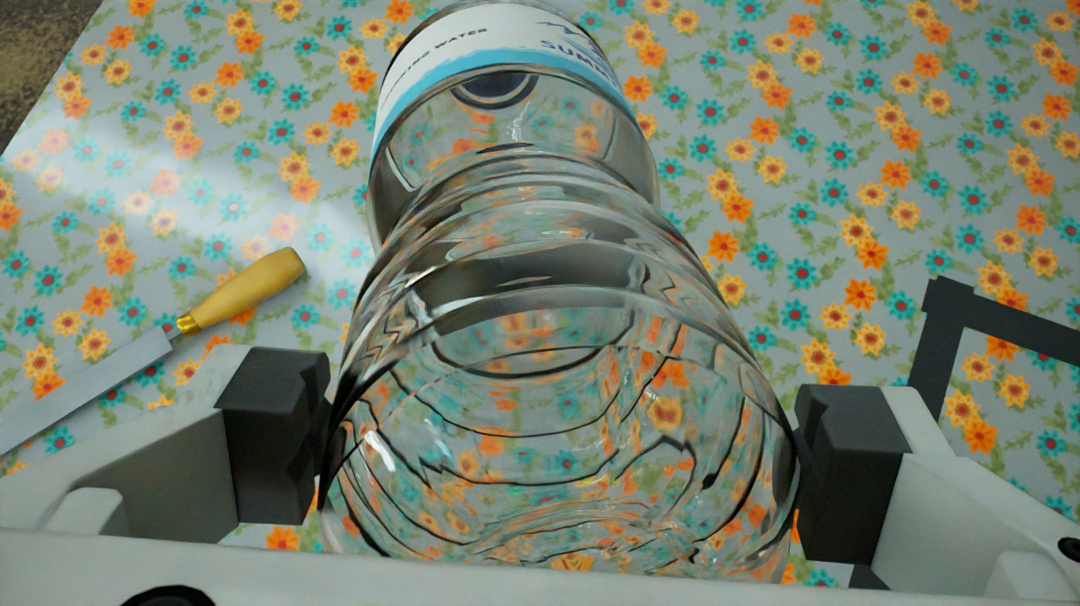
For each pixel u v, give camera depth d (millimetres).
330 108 655
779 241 612
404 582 72
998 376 577
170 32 681
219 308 585
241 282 586
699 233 615
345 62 668
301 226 624
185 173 640
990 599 74
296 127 650
